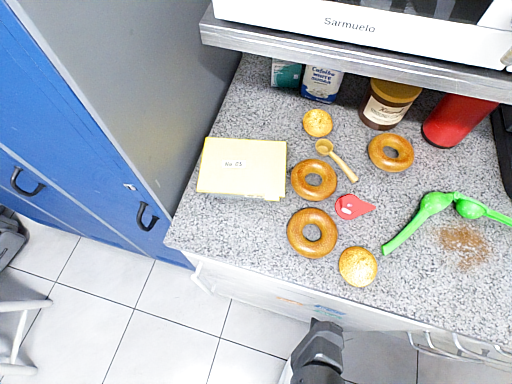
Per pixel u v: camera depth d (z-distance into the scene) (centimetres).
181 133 65.0
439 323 58.6
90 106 36.8
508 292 61.0
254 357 133.0
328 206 69.9
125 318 140.6
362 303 61.1
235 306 142.5
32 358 133.7
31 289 147.0
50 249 155.8
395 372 129.9
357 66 41.1
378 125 77.5
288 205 70.1
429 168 74.2
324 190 68.1
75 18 31.4
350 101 84.1
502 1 29.8
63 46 30.8
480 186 71.8
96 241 157.5
